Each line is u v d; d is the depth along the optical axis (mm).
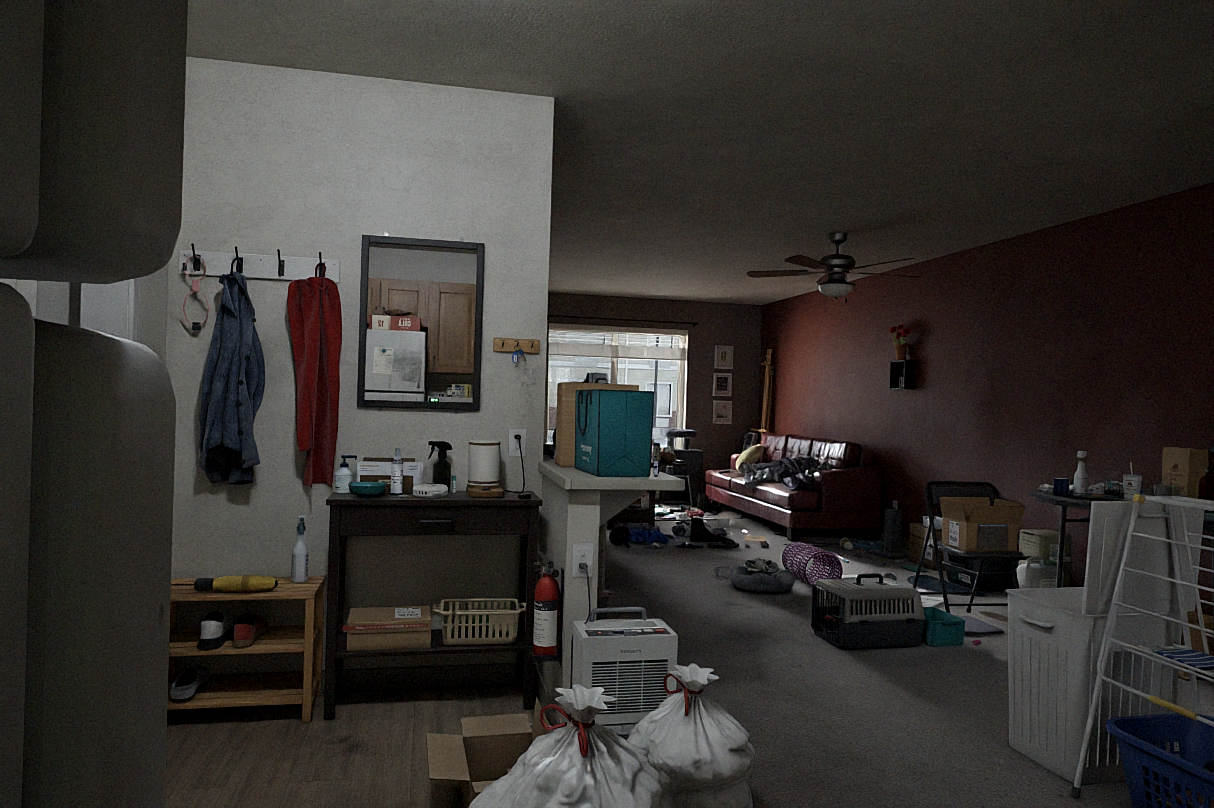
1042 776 2635
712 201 5002
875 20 2606
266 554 3138
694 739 2119
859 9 2538
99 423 136
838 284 5715
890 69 2978
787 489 7245
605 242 6404
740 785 2144
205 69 3073
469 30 2768
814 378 8647
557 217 5575
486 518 3017
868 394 7570
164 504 165
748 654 3827
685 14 2606
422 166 3248
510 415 3333
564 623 2731
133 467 147
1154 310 4594
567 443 3151
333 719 2916
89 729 136
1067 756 2604
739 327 10022
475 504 2995
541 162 3350
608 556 6128
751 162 4173
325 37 2857
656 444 7483
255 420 3124
